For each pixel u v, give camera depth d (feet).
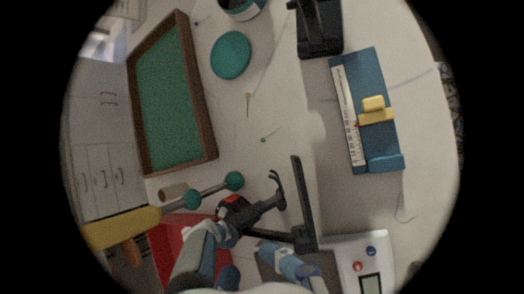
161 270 1.203
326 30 0.749
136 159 5.039
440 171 0.601
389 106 0.658
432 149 0.614
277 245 0.501
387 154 0.670
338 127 0.772
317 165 0.820
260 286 0.180
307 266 0.382
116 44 7.376
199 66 1.110
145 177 1.265
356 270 0.664
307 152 0.838
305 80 0.825
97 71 4.400
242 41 0.932
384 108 0.667
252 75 0.946
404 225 0.666
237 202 0.928
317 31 0.642
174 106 1.196
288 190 0.889
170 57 1.200
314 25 0.619
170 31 1.197
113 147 4.516
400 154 0.625
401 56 0.644
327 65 0.778
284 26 0.854
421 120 0.628
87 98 4.077
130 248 4.392
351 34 0.723
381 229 0.707
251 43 0.939
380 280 0.644
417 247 0.637
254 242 0.993
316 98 0.807
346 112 0.720
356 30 0.713
